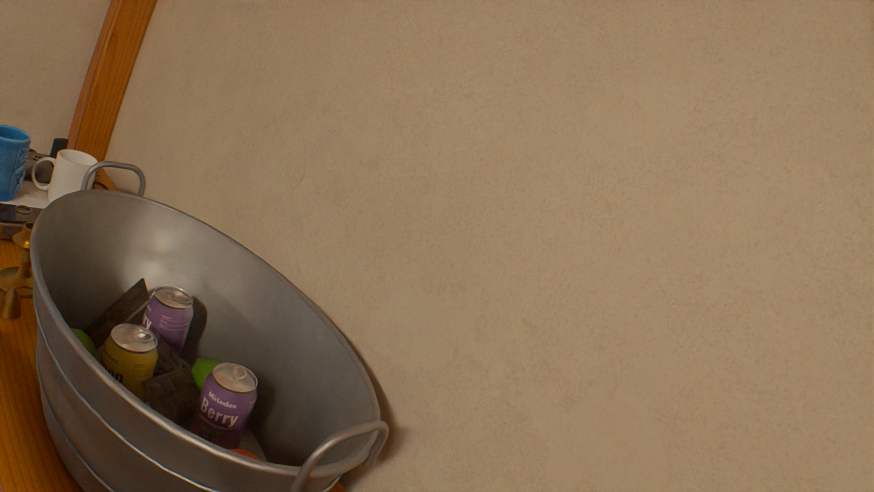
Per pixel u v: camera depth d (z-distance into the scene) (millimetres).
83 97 1313
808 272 455
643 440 535
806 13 461
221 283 804
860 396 420
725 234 502
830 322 441
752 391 477
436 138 715
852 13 435
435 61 725
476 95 682
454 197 692
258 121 953
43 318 510
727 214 502
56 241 656
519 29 651
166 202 1143
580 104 600
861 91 432
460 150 691
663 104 545
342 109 824
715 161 511
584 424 573
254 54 981
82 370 456
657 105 548
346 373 658
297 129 885
